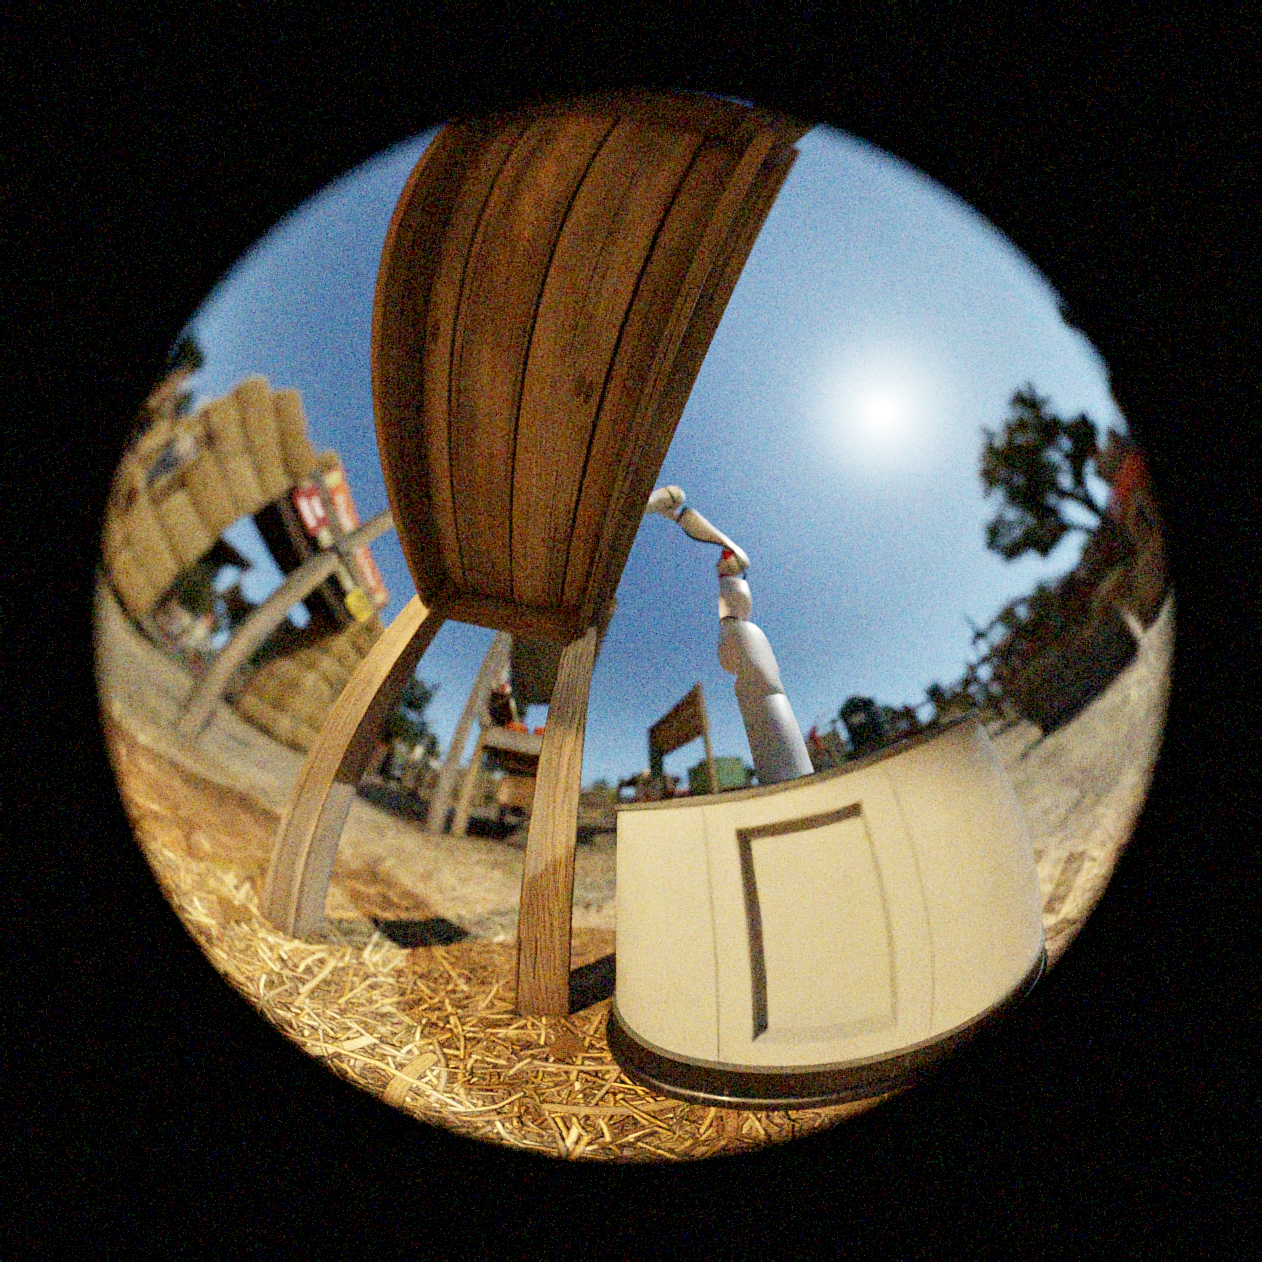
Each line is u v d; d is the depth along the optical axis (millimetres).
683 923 114
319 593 2370
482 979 116
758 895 117
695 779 2151
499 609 520
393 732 12310
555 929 170
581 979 159
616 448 325
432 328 152
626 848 193
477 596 523
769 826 150
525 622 521
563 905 195
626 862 183
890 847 80
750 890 123
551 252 108
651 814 193
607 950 243
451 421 263
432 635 444
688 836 162
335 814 162
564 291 153
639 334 203
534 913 178
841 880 94
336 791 175
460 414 258
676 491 676
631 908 146
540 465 337
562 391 257
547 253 108
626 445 254
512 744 1561
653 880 150
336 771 183
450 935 190
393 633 358
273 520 1276
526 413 275
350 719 236
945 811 69
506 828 2035
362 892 185
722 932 98
